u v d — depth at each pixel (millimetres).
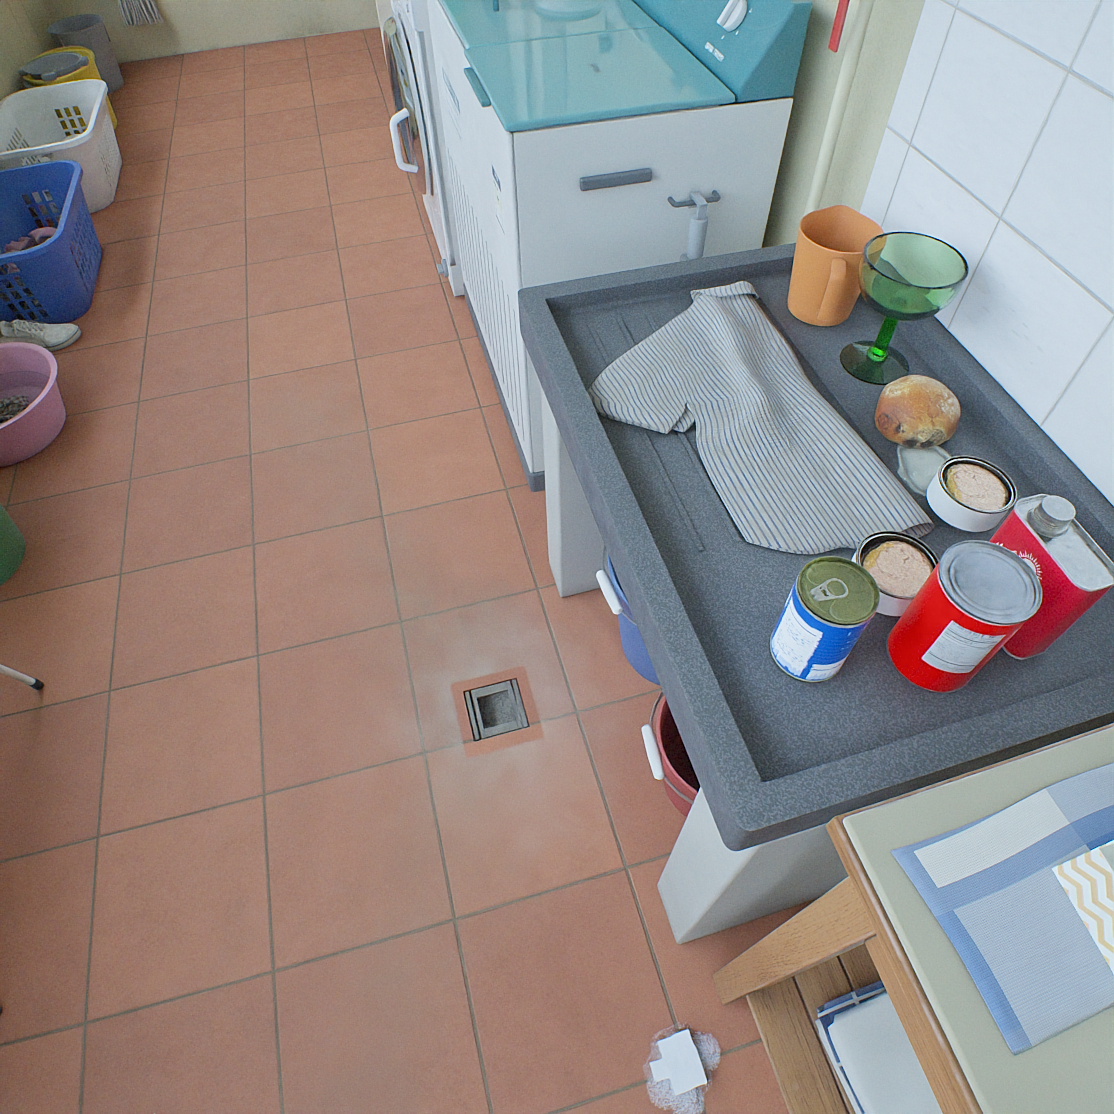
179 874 1236
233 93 3189
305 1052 1081
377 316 2170
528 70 1159
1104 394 779
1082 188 745
